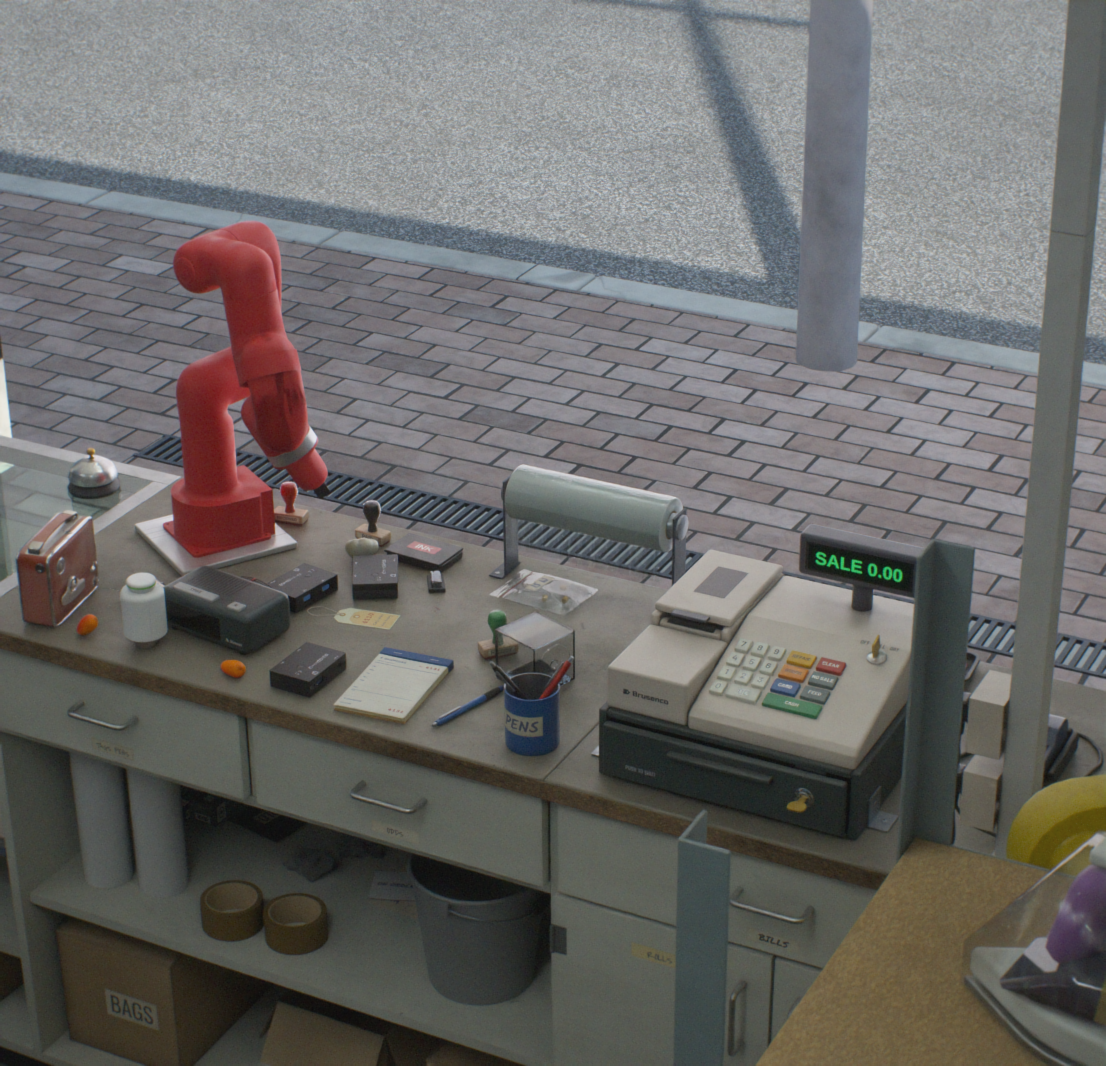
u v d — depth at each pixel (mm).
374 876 3903
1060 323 2655
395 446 6347
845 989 1574
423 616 3599
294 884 3888
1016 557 5774
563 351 6908
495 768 3235
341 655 3442
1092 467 6207
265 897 3856
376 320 7125
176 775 3546
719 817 3121
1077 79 2535
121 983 3901
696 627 3221
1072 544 5832
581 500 3571
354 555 3734
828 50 6370
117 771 3804
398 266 7520
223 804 4038
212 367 3686
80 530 3604
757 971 3192
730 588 3275
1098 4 2492
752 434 6401
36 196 8145
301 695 3399
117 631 3565
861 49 6379
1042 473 2739
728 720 3098
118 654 3505
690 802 3152
